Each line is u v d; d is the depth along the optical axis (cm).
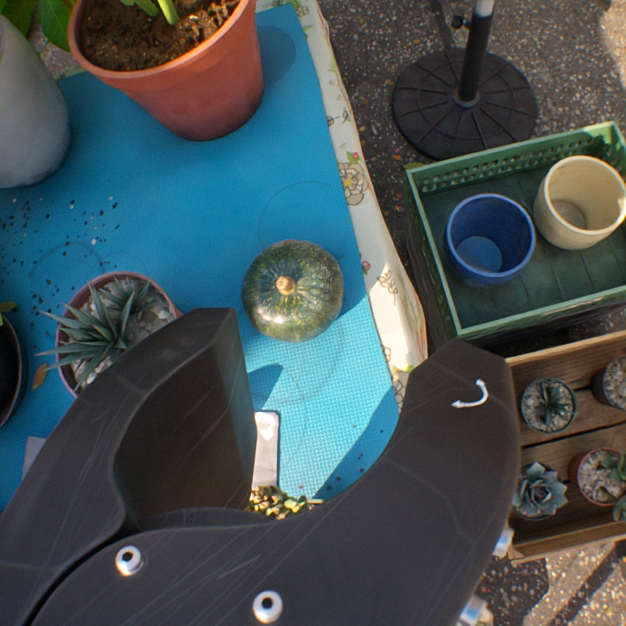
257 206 38.5
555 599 89.4
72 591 6.3
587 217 82.3
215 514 8.8
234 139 40.4
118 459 8.6
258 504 19.9
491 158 80.1
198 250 38.6
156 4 30.3
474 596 7.4
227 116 37.5
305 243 32.7
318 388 34.4
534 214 79.7
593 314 90.4
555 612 88.8
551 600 89.5
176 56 29.4
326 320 31.9
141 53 29.8
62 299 40.0
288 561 6.7
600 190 77.4
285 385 34.9
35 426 37.9
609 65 113.1
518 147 77.9
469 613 7.2
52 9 42.1
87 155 43.1
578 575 89.6
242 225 38.4
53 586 6.5
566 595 89.2
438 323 93.0
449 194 89.7
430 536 6.8
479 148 111.2
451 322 75.4
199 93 32.9
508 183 88.1
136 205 40.7
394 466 8.0
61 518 7.4
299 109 39.9
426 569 6.4
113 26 30.8
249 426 16.2
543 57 116.9
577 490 73.8
